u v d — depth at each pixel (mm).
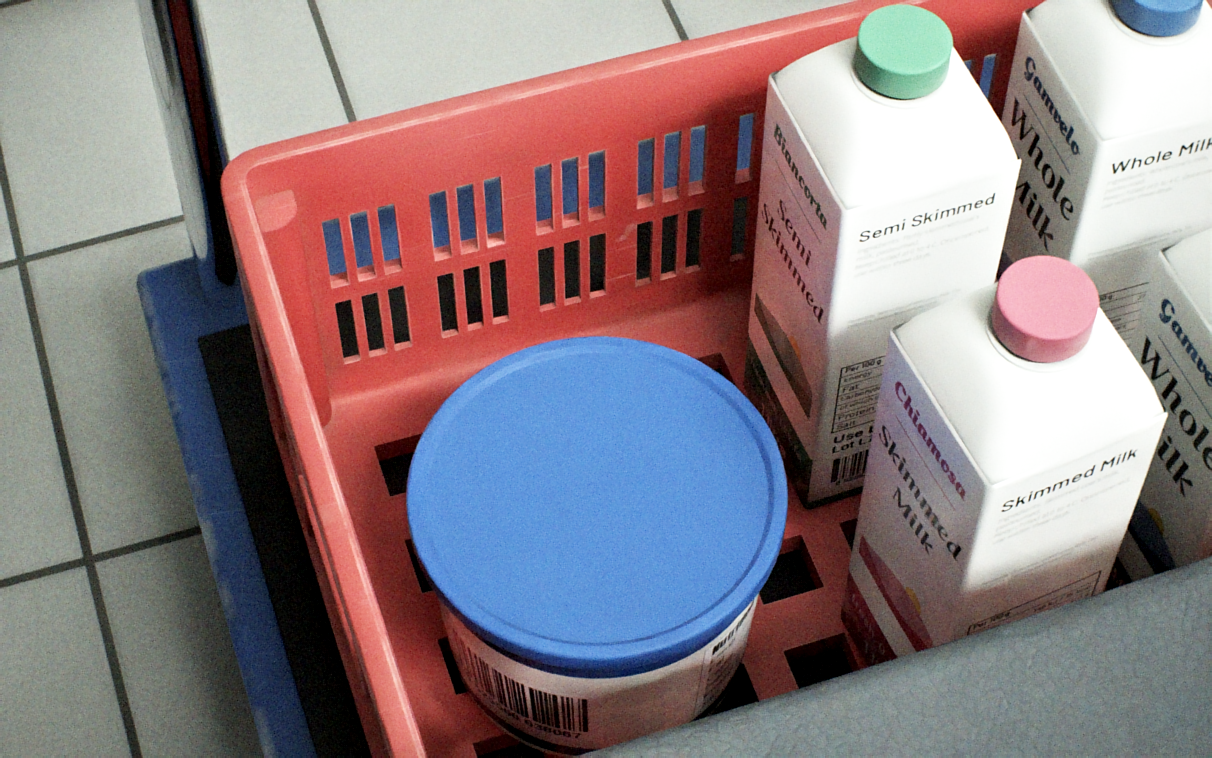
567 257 1023
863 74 768
